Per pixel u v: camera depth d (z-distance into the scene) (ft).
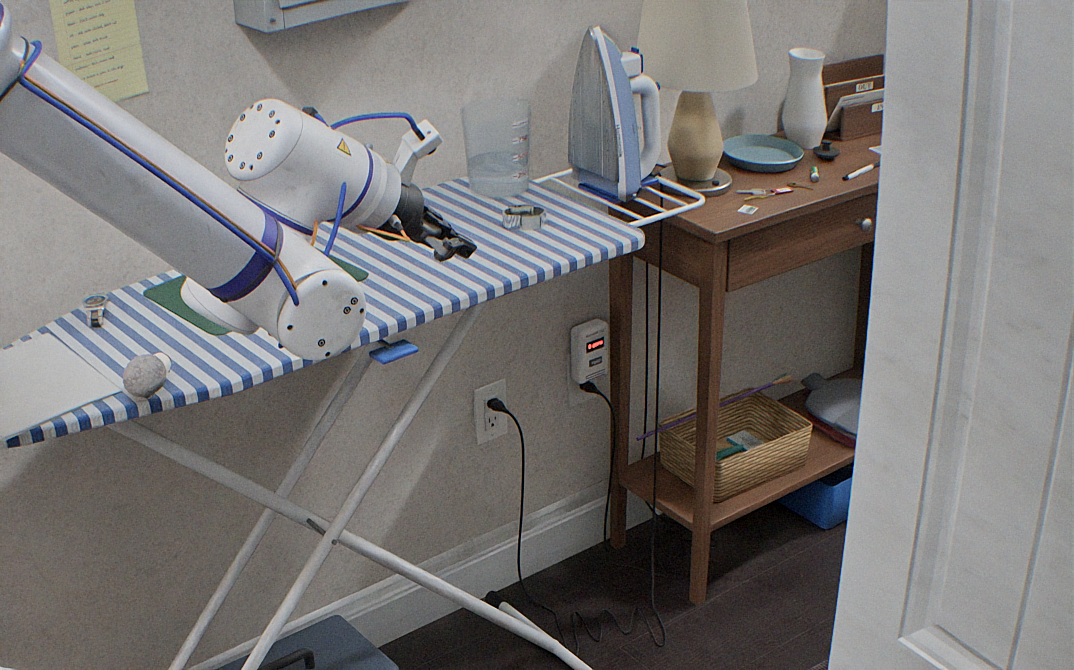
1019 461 3.538
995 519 3.691
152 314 6.907
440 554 9.607
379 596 9.449
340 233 7.478
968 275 3.435
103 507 7.976
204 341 6.645
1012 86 3.047
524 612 9.822
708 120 8.229
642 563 10.152
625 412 9.631
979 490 3.701
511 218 7.352
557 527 10.041
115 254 7.239
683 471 9.764
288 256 4.865
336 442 8.669
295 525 8.809
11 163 6.660
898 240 3.562
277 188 5.215
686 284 9.640
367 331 6.616
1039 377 3.368
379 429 8.802
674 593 9.877
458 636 9.676
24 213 6.837
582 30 8.101
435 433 9.067
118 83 6.744
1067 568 3.531
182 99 6.989
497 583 9.981
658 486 9.801
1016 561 3.682
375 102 7.617
